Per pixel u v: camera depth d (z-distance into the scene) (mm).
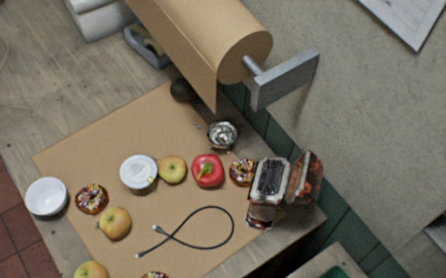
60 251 1021
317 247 1240
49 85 1250
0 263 1872
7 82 1251
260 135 1197
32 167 1123
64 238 1036
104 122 1195
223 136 1163
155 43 1248
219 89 1263
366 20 658
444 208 713
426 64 602
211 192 1105
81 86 1252
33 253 1897
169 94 1248
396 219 843
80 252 1021
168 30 898
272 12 859
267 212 974
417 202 764
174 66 1298
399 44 626
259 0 877
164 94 1247
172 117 1210
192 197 1096
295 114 977
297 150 1055
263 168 949
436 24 558
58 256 1015
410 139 702
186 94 1187
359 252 1038
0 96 1227
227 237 1050
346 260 1073
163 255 1024
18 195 2025
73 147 1155
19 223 1960
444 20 546
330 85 814
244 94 1157
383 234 909
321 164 907
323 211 1096
